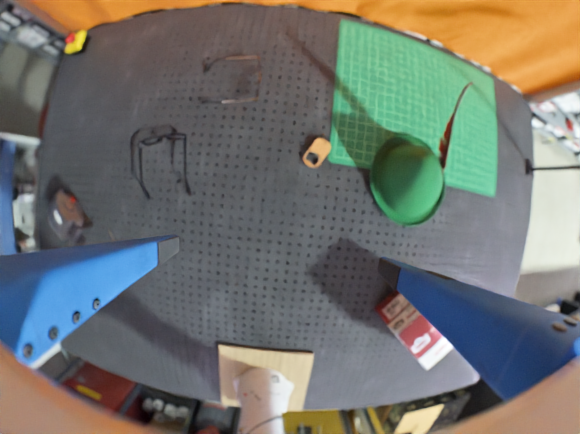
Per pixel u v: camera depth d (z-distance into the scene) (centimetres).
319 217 59.0
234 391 62.7
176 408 145.0
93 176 53.9
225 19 51.0
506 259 64.8
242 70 53.5
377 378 66.6
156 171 55.3
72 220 47.2
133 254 7.1
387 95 56.0
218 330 61.2
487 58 51.2
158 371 62.1
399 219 59.9
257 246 59.0
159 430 127.0
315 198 58.4
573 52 23.5
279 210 58.3
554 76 38.4
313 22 52.6
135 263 7.2
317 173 57.8
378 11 48.3
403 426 130.1
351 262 60.8
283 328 62.0
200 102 53.9
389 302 59.6
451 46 53.4
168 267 58.3
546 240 167.8
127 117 52.8
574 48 21.9
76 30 43.4
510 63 46.9
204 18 50.4
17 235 85.5
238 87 54.1
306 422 141.5
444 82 56.2
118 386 133.3
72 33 39.3
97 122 52.0
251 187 57.3
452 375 69.7
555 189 161.9
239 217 57.9
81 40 43.4
